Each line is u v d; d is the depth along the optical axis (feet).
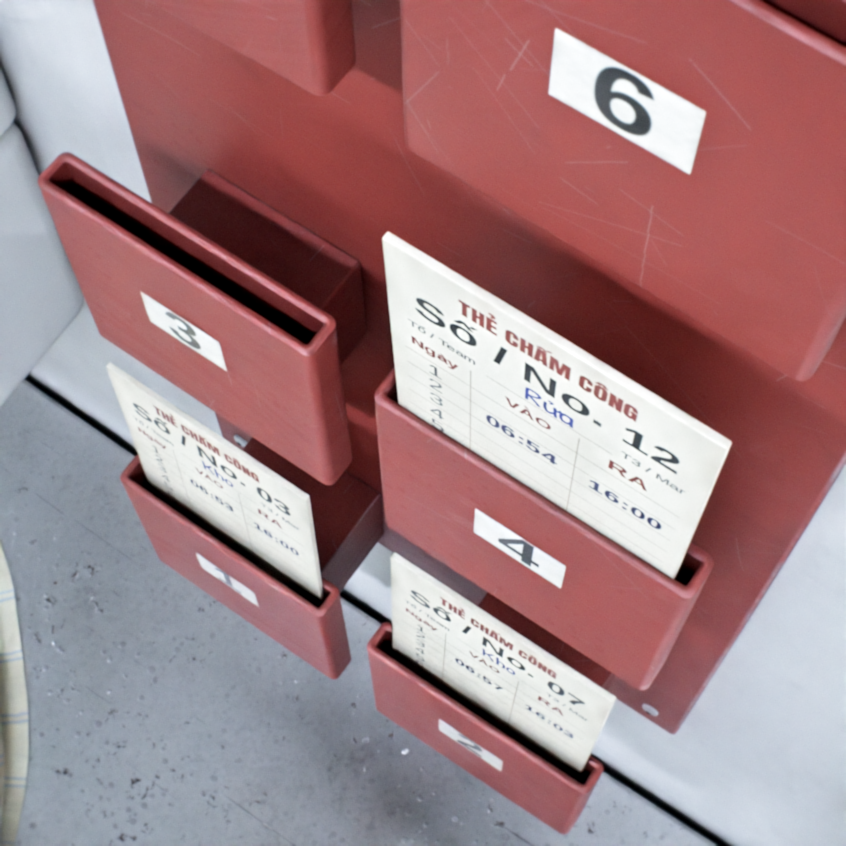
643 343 1.407
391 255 1.165
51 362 2.937
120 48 1.569
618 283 1.348
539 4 0.905
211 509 2.056
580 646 1.655
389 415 1.440
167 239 1.538
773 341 1.048
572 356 1.117
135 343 1.755
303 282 1.625
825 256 0.933
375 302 1.701
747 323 1.051
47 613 2.892
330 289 1.622
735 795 2.496
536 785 2.067
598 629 1.573
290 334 1.542
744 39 0.819
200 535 2.078
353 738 2.803
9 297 2.152
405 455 1.502
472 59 0.995
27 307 2.211
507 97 1.007
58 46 1.730
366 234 1.576
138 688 2.838
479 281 1.507
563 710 1.815
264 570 2.140
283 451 1.740
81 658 2.860
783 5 0.834
